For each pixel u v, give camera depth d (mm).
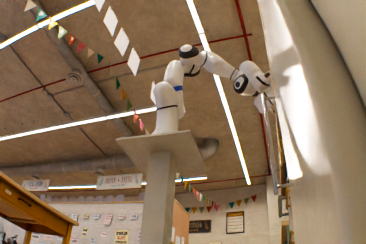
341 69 229
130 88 5047
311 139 265
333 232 180
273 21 428
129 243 4811
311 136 262
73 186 7977
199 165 1391
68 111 5660
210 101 5211
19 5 3601
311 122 252
